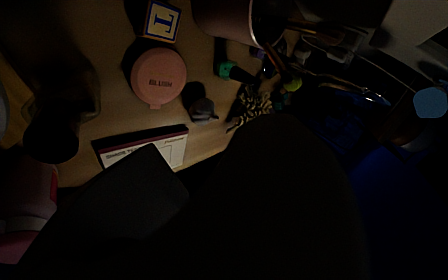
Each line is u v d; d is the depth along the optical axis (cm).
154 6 7.4
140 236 5.4
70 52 6.9
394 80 24.7
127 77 12.3
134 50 11.0
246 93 31.0
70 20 5.4
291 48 31.0
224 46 18.2
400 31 7.1
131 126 16.4
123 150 16.5
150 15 7.7
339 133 176.9
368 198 152.1
